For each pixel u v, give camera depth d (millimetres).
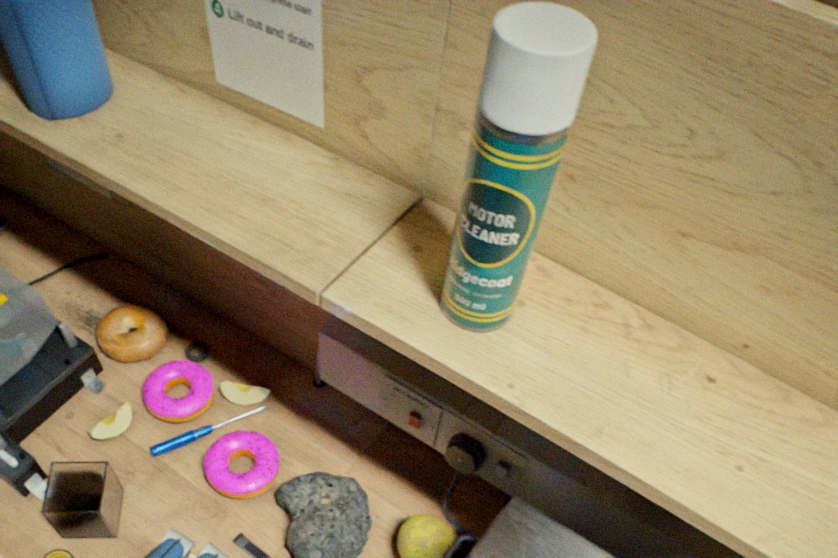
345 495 913
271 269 634
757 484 531
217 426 1007
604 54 475
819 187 451
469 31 522
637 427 554
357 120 655
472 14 511
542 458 796
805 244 484
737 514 519
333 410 1031
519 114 420
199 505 959
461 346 590
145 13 717
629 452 543
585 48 389
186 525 945
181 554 647
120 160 700
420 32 548
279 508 957
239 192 677
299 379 1057
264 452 957
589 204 571
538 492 841
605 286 622
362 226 656
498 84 414
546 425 557
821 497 526
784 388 573
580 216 585
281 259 635
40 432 1012
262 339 1089
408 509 958
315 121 688
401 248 643
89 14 673
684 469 536
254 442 965
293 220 659
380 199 673
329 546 881
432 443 904
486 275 539
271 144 712
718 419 558
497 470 849
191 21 687
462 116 583
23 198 1245
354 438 1009
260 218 660
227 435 972
